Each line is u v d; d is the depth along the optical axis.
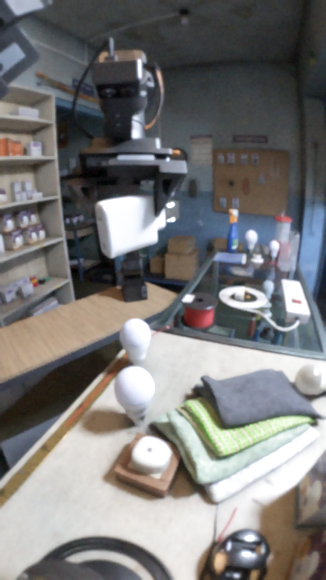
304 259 2.401
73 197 0.291
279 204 2.492
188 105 2.462
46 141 1.444
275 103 2.031
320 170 1.959
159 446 0.266
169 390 0.425
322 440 0.277
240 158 2.478
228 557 0.146
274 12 0.949
